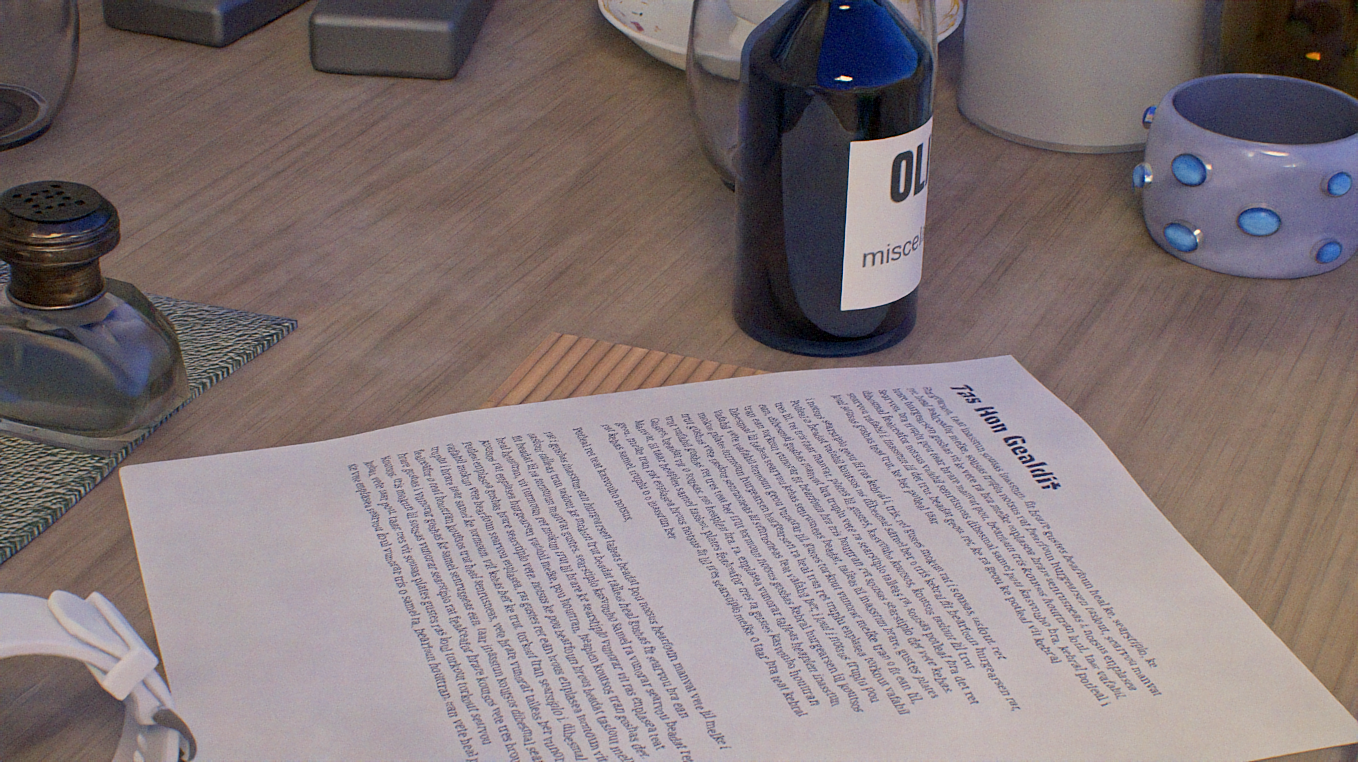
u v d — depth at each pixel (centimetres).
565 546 68.2
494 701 61.7
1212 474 73.5
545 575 66.9
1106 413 76.7
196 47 103.4
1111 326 82.1
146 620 65.4
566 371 77.5
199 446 73.6
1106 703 62.8
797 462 72.6
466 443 73.2
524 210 89.4
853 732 60.8
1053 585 67.4
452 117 97.1
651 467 72.2
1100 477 72.5
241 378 77.5
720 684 62.5
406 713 61.1
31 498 70.1
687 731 60.7
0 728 61.0
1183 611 66.7
